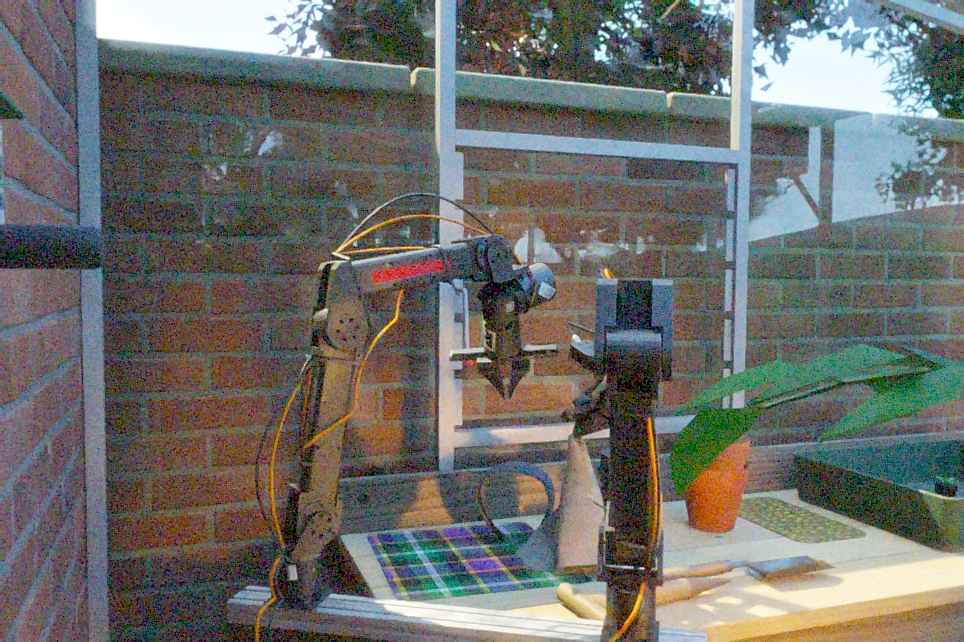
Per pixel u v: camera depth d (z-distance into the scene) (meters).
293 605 1.085
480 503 1.473
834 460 1.803
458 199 1.584
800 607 1.181
